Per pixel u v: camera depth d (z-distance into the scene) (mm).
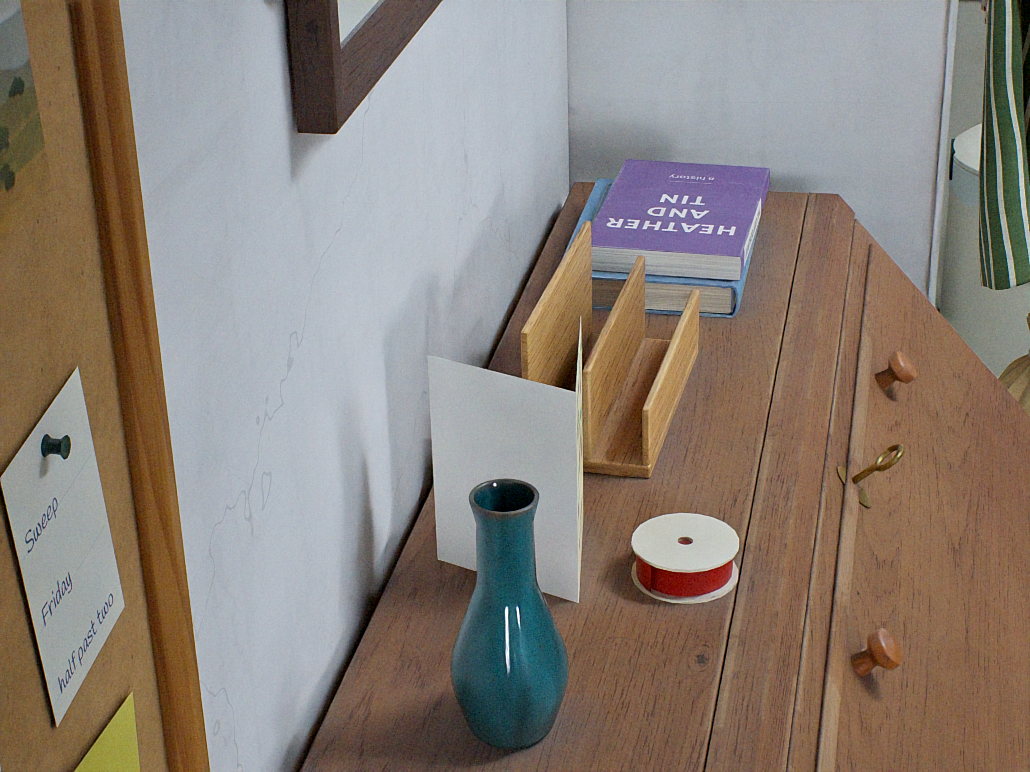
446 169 1417
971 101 3725
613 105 1897
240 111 974
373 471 1269
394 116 1264
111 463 818
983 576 1538
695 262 1594
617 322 1431
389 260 1274
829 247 1723
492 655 1079
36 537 746
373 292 1241
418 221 1344
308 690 1156
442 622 1225
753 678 1165
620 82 1885
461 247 1483
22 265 722
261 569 1054
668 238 1618
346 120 1067
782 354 1541
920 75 1825
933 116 1840
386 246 1265
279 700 1101
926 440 1620
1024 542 1659
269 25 1009
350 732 1129
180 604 876
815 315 1602
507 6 1594
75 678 791
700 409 1464
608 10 1856
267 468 1053
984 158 2618
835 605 1288
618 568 1274
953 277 3381
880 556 1403
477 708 1092
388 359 1288
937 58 1815
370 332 1240
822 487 1398
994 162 2596
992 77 2570
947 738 1310
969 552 1545
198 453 947
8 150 702
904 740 1258
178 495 924
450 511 1266
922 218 1887
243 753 1045
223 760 1013
